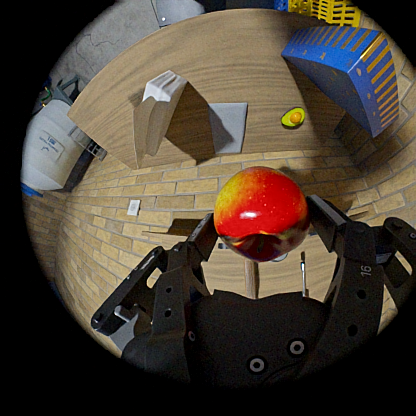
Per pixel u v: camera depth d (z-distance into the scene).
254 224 0.051
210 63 0.186
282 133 0.398
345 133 0.465
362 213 0.206
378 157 0.282
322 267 0.239
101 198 0.506
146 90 0.138
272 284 0.244
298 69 0.188
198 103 0.281
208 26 0.110
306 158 0.472
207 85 0.236
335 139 0.517
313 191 0.392
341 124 0.478
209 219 0.082
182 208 0.421
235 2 0.229
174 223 0.393
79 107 0.153
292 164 0.465
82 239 0.358
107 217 0.434
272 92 0.256
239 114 0.319
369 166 0.340
